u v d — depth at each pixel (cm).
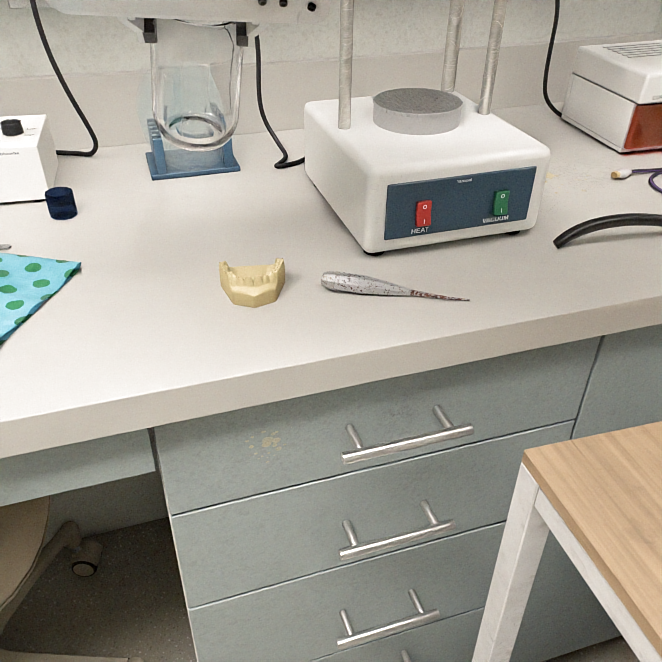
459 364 65.4
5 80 89.4
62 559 139.8
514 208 71.9
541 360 68.9
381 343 58.7
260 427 61.9
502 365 67.4
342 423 65.0
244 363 56.2
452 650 100.0
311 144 82.0
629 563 50.6
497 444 74.7
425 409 67.6
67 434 52.8
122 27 91.4
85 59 92.2
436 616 83.7
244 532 69.7
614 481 57.2
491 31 73.1
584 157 95.8
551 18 110.0
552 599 100.7
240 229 76.6
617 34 115.5
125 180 87.8
